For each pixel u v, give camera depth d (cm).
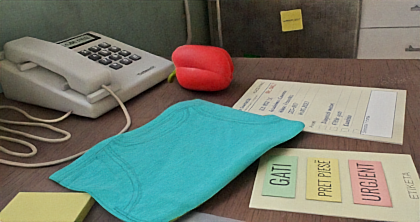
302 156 42.7
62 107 57.7
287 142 45.8
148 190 38.2
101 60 65.2
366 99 53.8
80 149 48.7
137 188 38.7
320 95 56.2
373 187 37.0
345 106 52.4
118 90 58.5
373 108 51.2
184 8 144.3
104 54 67.2
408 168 39.4
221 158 42.1
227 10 156.3
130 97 60.3
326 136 46.3
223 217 34.7
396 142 43.6
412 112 49.8
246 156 40.4
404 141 44.0
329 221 33.8
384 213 34.0
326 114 50.9
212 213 35.9
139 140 47.6
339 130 46.9
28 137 52.5
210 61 57.1
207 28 169.5
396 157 41.2
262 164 42.0
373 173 38.9
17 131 53.8
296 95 56.9
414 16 141.6
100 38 73.3
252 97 57.7
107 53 67.6
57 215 36.1
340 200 35.7
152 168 41.7
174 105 54.4
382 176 38.4
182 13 142.8
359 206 35.0
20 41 61.3
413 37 144.6
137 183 39.5
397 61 65.8
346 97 54.9
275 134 45.5
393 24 144.6
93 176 42.1
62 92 56.7
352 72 63.3
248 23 156.1
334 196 36.3
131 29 109.4
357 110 51.1
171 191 37.6
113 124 54.1
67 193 39.0
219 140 45.7
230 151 43.2
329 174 39.3
